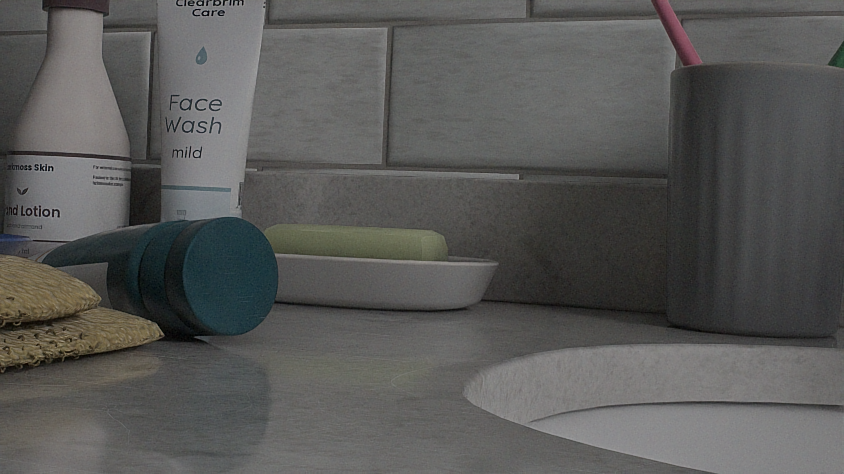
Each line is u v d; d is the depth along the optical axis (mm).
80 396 253
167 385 273
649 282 560
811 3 549
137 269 359
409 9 629
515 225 586
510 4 607
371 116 639
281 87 660
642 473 200
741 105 458
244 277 359
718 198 464
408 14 630
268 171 663
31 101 616
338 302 506
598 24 590
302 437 218
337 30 647
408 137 629
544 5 600
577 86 593
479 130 613
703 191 469
